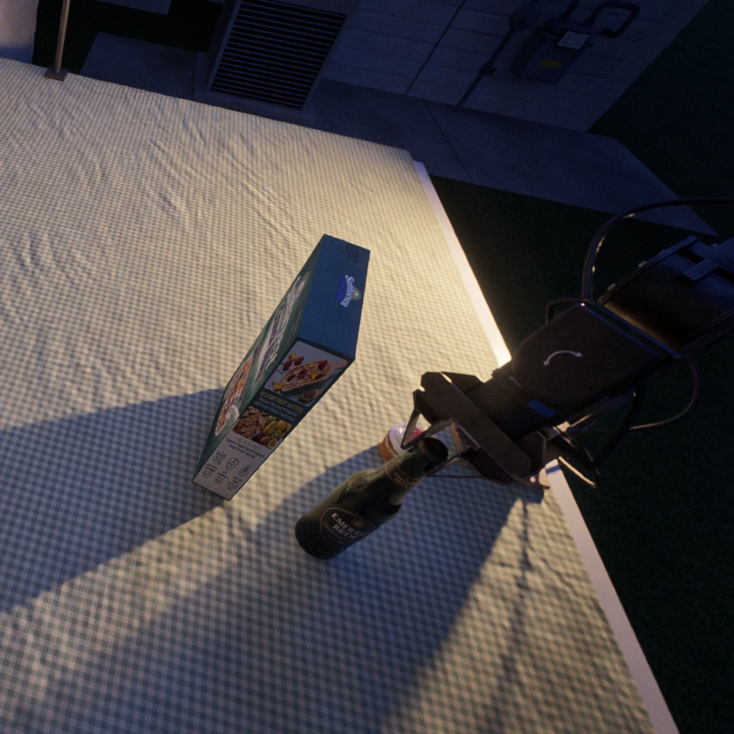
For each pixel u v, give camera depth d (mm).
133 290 986
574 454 464
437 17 3624
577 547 736
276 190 1278
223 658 596
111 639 596
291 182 1311
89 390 822
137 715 552
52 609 610
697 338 414
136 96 1539
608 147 3763
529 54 3518
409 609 654
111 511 696
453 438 838
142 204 1176
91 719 545
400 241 1191
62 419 782
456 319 1033
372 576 677
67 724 540
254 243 1125
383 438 823
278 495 738
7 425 765
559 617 668
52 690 558
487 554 714
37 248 1035
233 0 3357
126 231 1104
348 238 1177
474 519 747
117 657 585
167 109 1505
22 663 571
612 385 393
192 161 1326
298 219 1205
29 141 1303
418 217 1268
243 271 1059
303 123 3459
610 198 3247
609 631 663
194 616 622
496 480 488
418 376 920
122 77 3642
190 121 1471
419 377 918
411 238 1204
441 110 3877
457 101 3949
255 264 1078
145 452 760
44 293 954
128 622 610
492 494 777
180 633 608
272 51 3272
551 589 691
